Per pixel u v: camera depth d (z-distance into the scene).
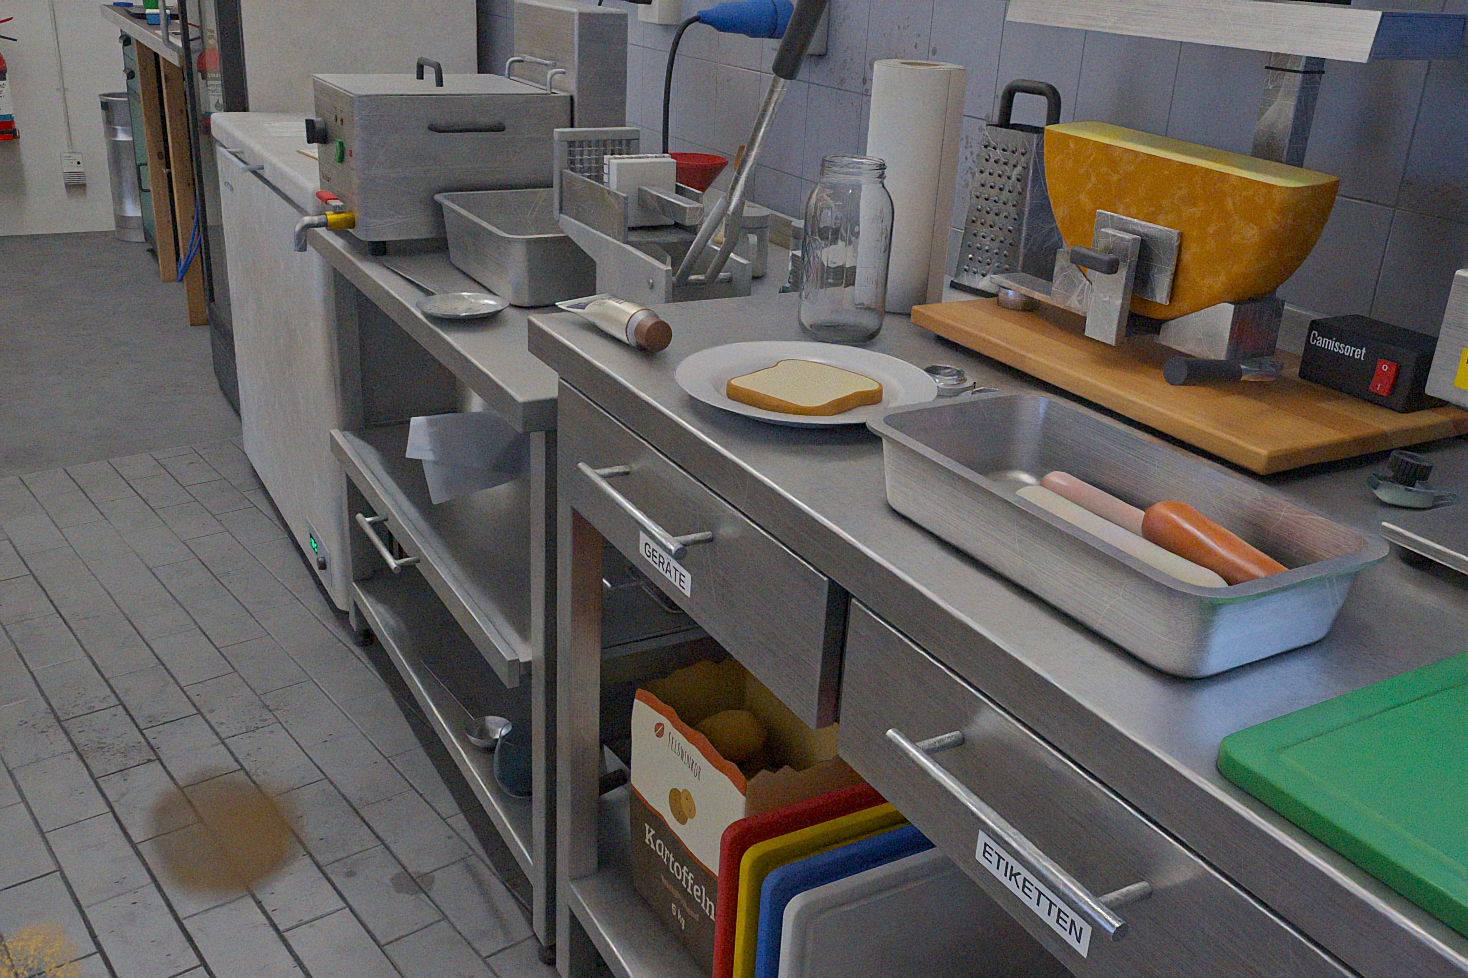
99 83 5.411
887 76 1.393
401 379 2.450
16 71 5.256
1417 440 1.119
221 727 2.256
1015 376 1.279
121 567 2.780
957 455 1.000
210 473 3.266
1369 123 1.308
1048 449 1.012
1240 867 0.649
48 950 1.756
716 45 2.384
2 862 1.913
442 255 2.052
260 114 3.009
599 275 1.665
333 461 2.452
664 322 1.266
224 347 3.620
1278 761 0.660
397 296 1.818
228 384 3.643
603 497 1.296
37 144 5.381
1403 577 0.899
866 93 2.016
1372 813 0.621
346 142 1.987
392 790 2.118
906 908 1.226
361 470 2.166
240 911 1.845
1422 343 1.138
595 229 1.665
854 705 0.949
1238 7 1.061
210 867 1.924
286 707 2.323
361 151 1.948
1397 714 0.703
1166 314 1.194
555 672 1.609
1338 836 0.612
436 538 1.956
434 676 2.174
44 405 3.643
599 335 1.335
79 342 4.177
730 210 1.463
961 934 1.281
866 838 1.281
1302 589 0.760
